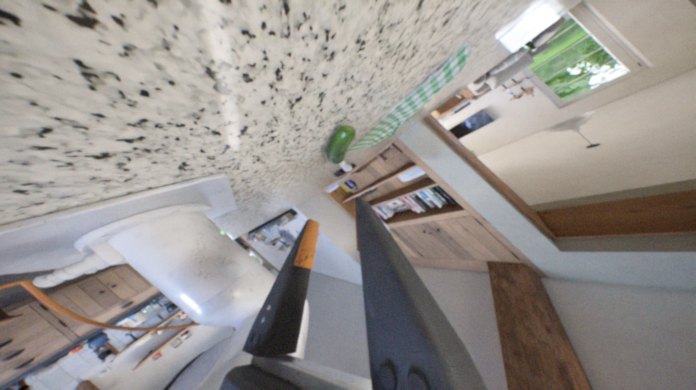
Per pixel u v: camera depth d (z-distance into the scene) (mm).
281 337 75
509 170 2724
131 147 102
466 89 3580
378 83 207
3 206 92
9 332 1403
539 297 872
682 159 1263
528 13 279
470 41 242
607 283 875
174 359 2050
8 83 56
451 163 933
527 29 368
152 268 160
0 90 57
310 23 94
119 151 100
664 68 2486
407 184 1609
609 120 2395
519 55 2058
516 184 2227
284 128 180
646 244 735
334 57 128
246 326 173
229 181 225
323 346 1552
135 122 90
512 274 1046
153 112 91
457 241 1275
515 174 2491
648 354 637
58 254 149
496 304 945
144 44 66
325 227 1713
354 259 1679
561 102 3261
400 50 168
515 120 3720
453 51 247
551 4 303
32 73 57
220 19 72
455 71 295
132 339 1970
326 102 180
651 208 837
